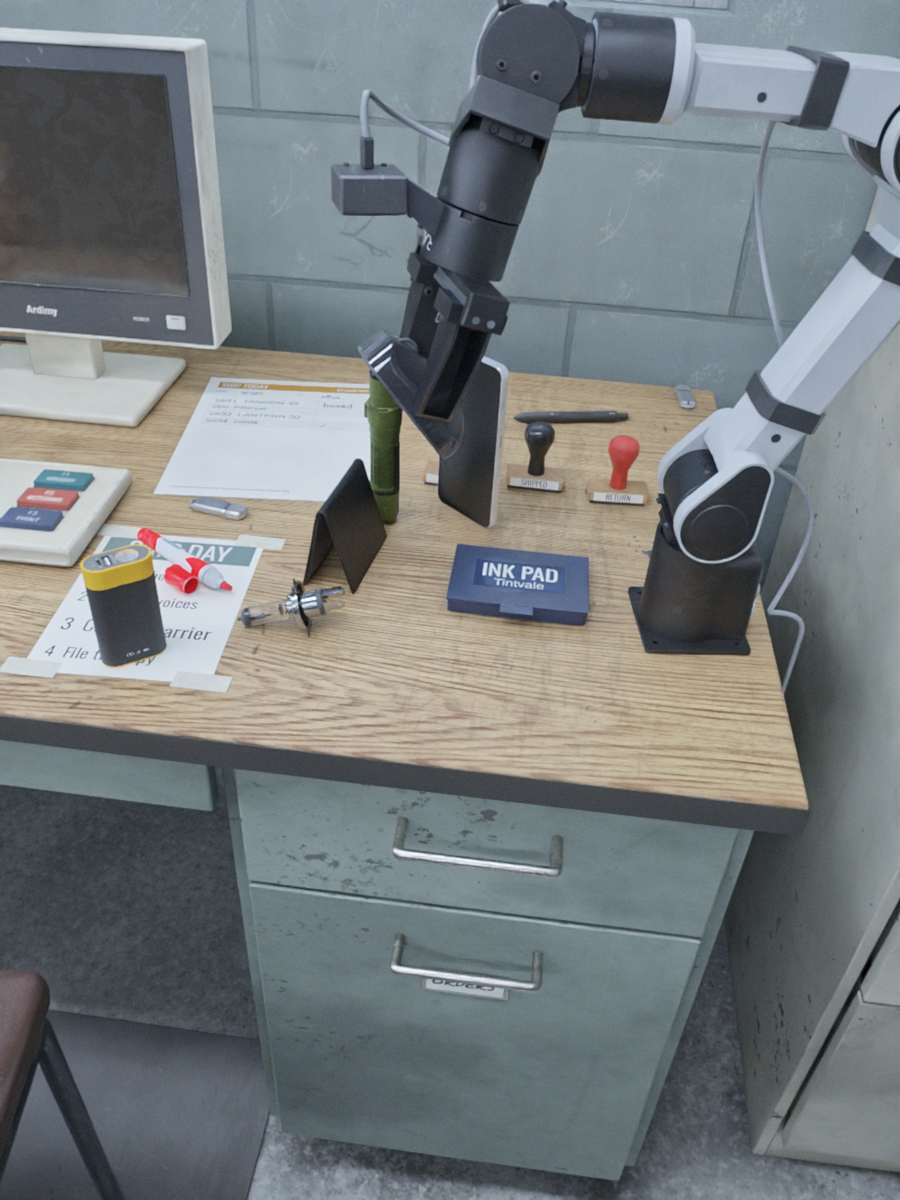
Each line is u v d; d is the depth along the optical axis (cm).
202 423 110.4
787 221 117.9
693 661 80.7
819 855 108.6
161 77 92.8
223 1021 131.9
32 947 139.4
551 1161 106.8
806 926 110.3
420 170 119.4
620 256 122.7
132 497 97.2
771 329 125.9
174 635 80.3
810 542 124.9
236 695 74.9
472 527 95.6
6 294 107.9
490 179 59.6
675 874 75.9
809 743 116.5
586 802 70.6
